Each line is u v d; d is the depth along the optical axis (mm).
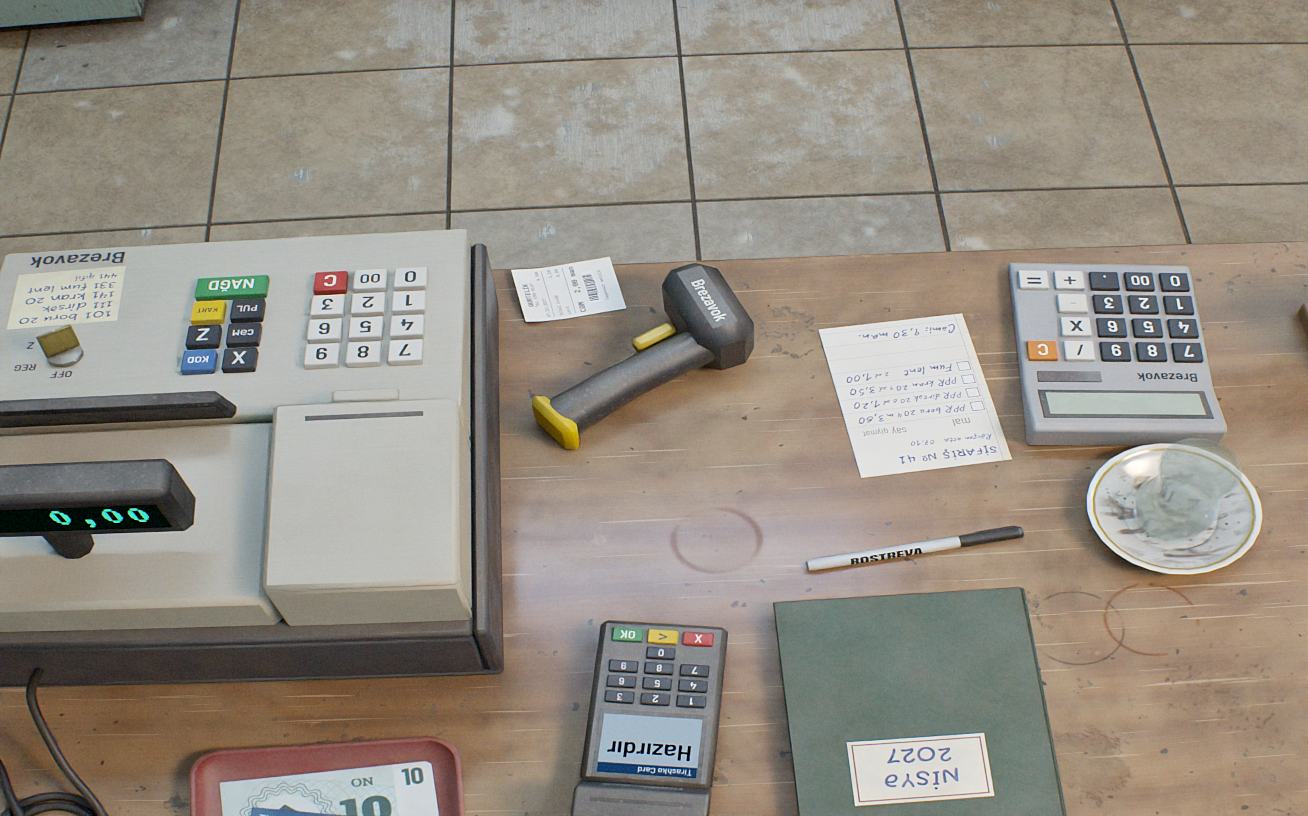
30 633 1091
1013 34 2704
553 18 2739
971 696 1142
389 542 1042
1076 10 2733
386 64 2693
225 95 2670
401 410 1092
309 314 1177
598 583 1211
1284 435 1264
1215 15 2725
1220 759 1129
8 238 2524
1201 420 1238
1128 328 1301
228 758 1134
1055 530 1226
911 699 1142
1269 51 2681
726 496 1247
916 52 2684
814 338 1318
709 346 1260
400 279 1190
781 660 1160
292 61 2703
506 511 1244
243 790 1128
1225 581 1200
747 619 1194
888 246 2478
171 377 1140
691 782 1104
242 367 1137
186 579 1056
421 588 1036
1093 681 1163
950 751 1121
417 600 1053
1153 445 1242
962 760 1118
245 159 2594
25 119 2654
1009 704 1139
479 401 1179
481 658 1141
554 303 1339
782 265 1356
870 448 1264
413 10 2757
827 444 1268
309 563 1035
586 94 2647
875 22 2722
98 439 1112
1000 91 2637
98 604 1050
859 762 1119
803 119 2612
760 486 1250
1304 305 1311
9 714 1163
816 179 2547
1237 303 1329
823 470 1256
